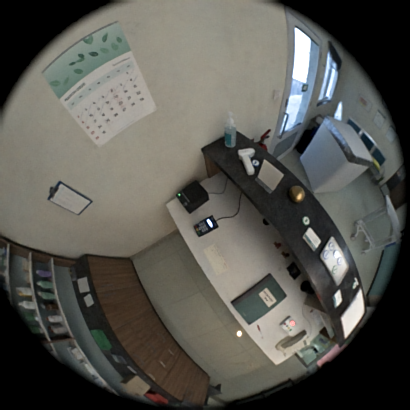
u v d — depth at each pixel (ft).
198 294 3.905
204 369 1.737
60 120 0.669
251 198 1.638
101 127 1.118
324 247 1.012
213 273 2.169
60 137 0.802
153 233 4.207
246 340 2.415
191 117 1.735
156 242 4.963
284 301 1.498
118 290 2.925
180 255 4.787
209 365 1.882
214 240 2.476
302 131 4.677
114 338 1.285
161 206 3.213
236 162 1.966
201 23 0.454
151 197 2.724
